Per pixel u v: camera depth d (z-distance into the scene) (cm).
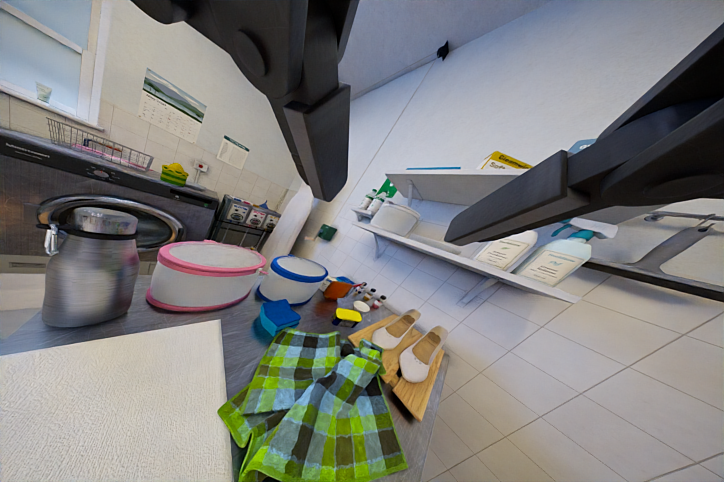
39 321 21.9
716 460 28.1
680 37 40.1
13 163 65.0
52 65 90.1
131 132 110.8
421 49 89.2
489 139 63.3
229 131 138.4
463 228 5.6
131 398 18.3
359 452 21.5
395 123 94.2
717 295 28.9
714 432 28.6
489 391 47.8
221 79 119.6
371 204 85.6
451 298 59.5
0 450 13.0
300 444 18.1
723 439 28.1
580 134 47.6
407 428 27.1
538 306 45.3
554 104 52.9
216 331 30.1
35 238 78.6
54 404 16.0
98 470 13.8
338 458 20.2
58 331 21.7
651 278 33.2
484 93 68.6
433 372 41.2
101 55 94.3
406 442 25.1
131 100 103.8
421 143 84.1
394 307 73.3
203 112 123.9
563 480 37.0
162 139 120.3
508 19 67.9
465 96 74.0
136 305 29.3
